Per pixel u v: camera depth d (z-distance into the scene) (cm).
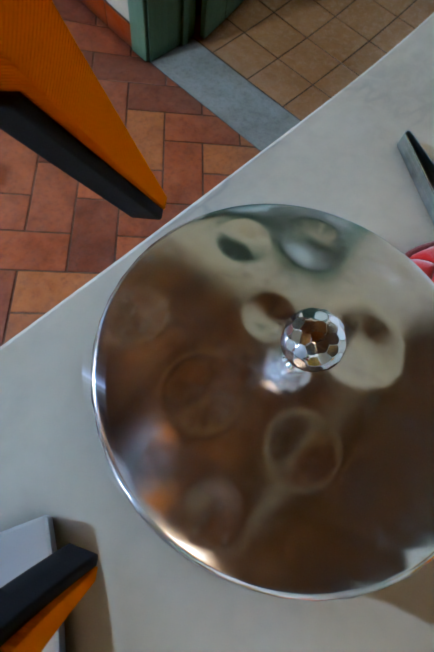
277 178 37.9
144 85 168.3
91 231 138.8
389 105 43.3
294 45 187.6
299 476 18.8
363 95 43.5
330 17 197.0
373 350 21.8
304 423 19.7
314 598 17.4
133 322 21.2
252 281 22.5
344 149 40.3
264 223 24.5
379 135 41.5
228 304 21.7
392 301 23.1
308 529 18.1
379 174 39.4
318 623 24.7
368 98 43.4
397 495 19.1
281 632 24.4
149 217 7.2
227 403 19.8
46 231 137.0
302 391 20.2
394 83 44.7
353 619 25.0
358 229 25.2
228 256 23.1
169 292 21.9
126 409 19.4
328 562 17.8
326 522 18.3
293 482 18.7
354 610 25.2
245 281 22.4
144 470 18.5
